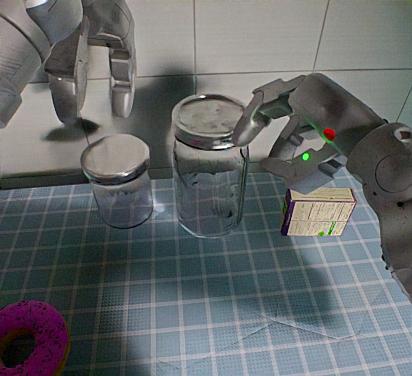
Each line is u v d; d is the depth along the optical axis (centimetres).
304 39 54.0
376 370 35.8
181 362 36.2
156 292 41.9
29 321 35.7
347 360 36.5
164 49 52.8
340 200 43.4
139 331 38.5
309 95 27.9
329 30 53.4
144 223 49.5
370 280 43.5
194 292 42.0
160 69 55.0
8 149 62.4
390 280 43.5
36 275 43.2
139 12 48.5
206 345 37.5
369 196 23.9
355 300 41.5
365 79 60.4
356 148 24.7
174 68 55.2
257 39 53.3
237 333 38.5
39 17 21.4
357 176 27.2
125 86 40.2
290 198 43.5
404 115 67.0
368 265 45.0
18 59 20.3
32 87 54.5
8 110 20.8
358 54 56.8
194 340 37.9
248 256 45.8
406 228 20.8
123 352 36.8
